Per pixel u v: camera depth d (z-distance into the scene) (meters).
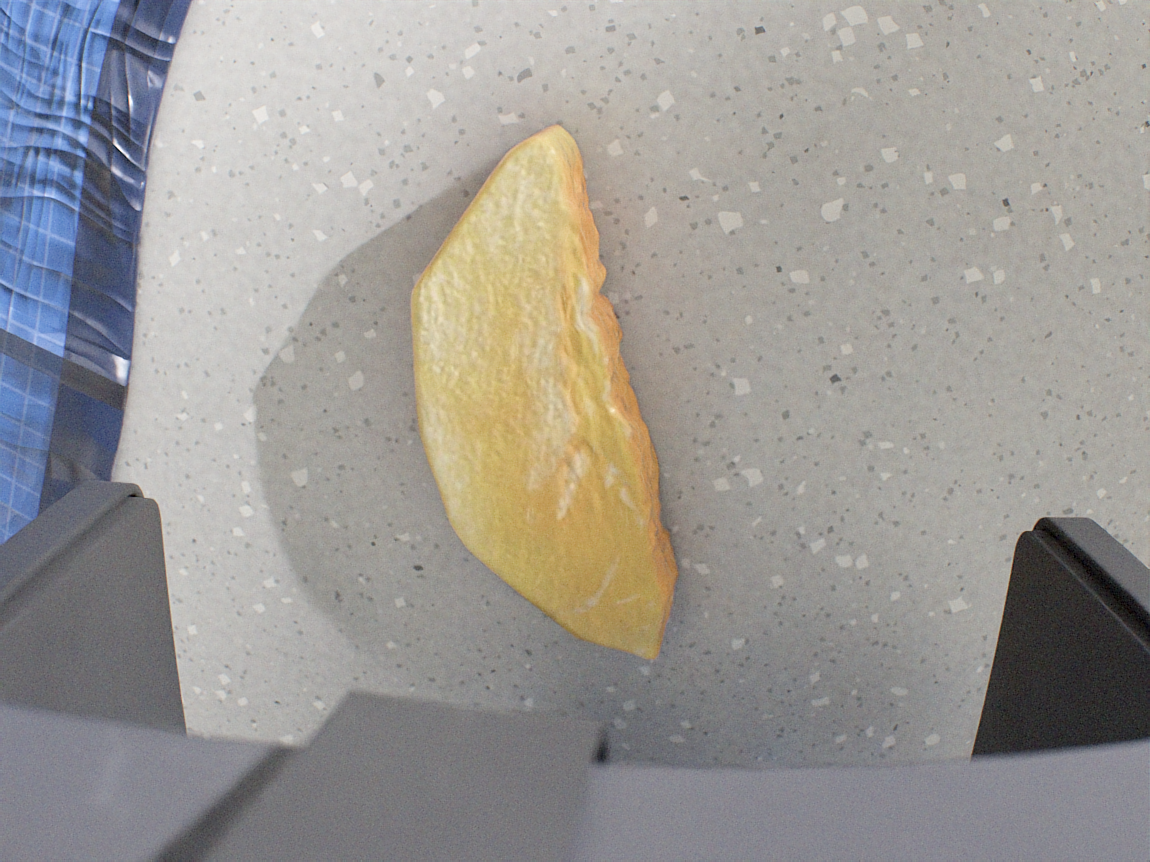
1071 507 0.196
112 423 0.209
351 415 0.204
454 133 0.181
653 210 0.183
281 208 0.189
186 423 0.209
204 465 0.213
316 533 0.216
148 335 0.202
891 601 0.209
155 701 0.097
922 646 0.212
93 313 0.199
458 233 0.172
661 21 0.169
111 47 0.177
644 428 0.196
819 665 0.216
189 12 0.175
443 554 0.215
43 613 0.073
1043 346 0.184
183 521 0.219
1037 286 0.180
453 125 0.180
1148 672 0.069
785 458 0.198
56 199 0.190
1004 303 0.182
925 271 0.181
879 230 0.179
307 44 0.176
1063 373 0.185
